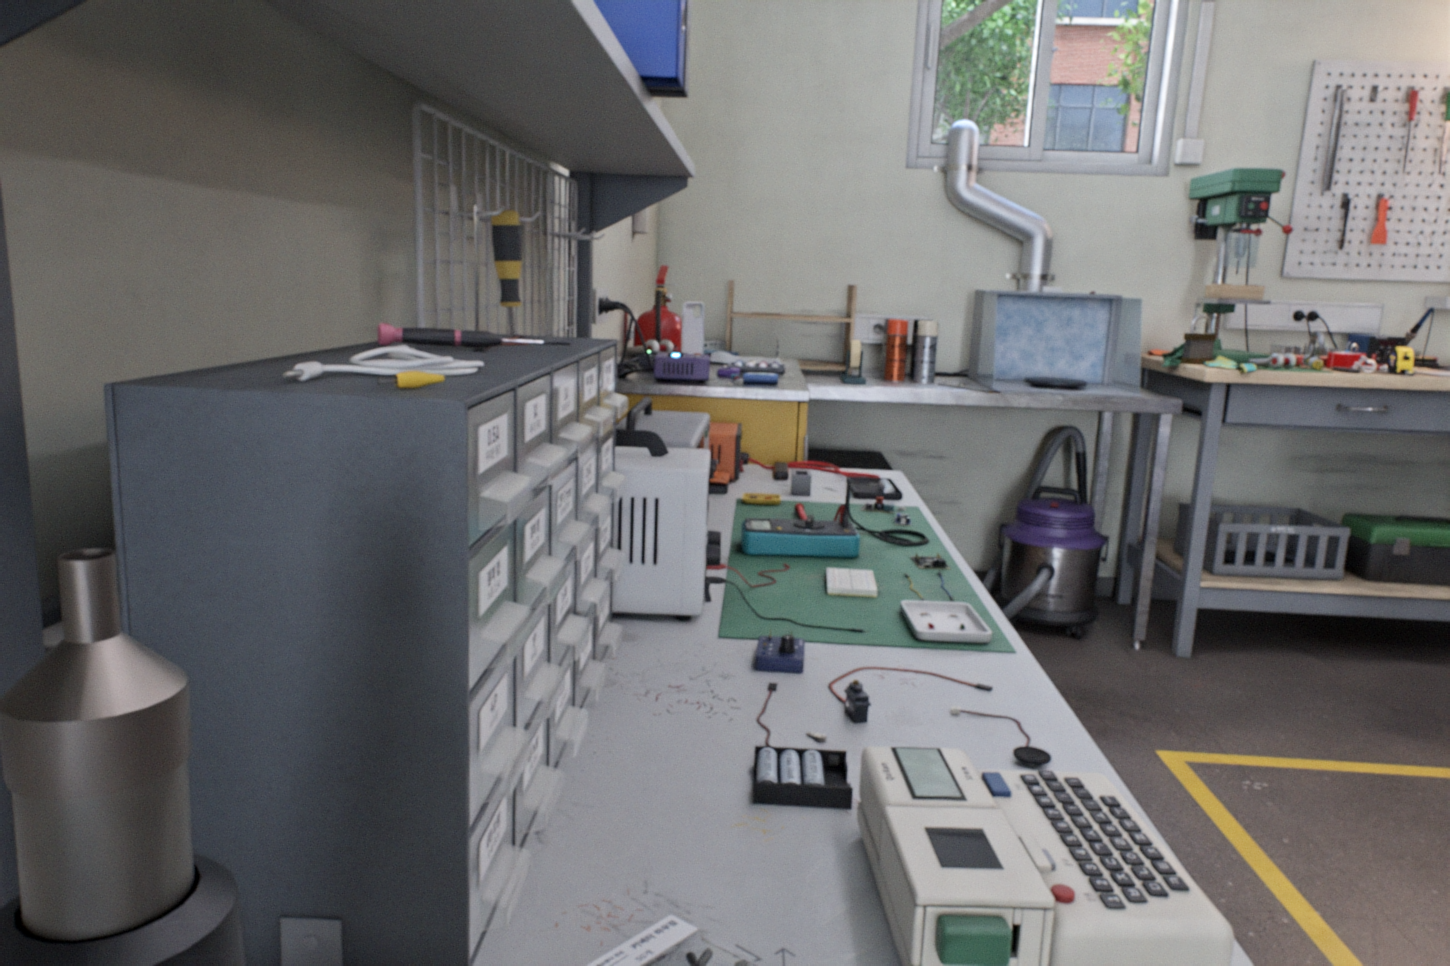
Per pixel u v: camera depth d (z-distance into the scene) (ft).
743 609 3.687
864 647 3.373
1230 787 8.064
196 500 1.593
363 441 1.566
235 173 2.525
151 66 2.176
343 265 3.184
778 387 6.800
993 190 12.093
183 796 0.835
